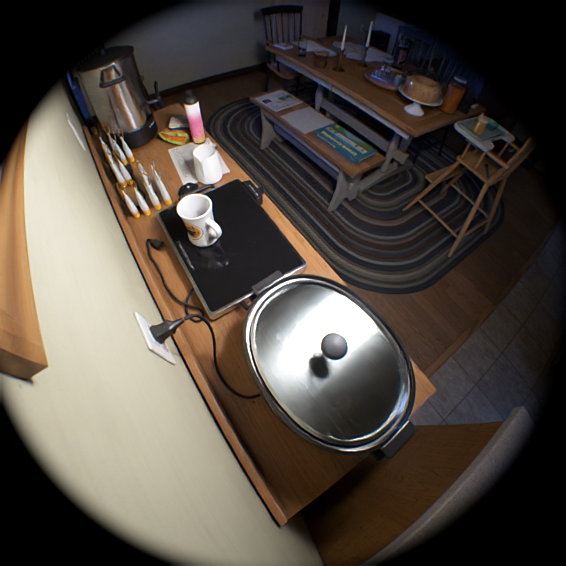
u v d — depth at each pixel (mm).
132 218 834
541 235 2063
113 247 508
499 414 1362
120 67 751
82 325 208
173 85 2911
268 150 2428
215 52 2862
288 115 1931
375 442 389
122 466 148
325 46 2017
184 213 676
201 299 656
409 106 1477
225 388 596
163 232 808
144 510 137
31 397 107
